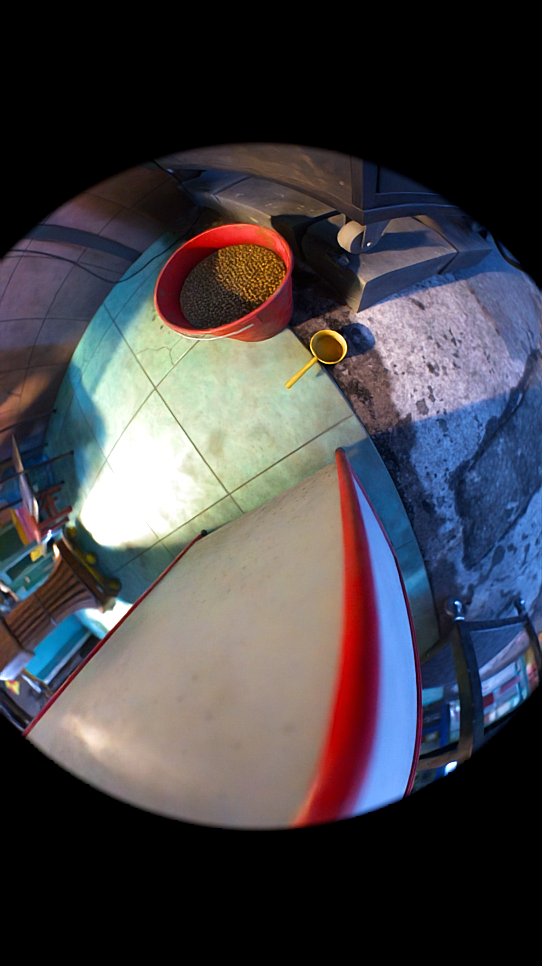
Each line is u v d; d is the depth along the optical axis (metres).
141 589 1.054
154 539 0.838
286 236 0.262
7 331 0.217
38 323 0.335
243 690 0.102
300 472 0.572
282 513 0.391
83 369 0.662
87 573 1.010
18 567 0.970
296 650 0.116
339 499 0.286
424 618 0.616
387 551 0.401
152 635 0.242
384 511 0.538
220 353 0.515
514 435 0.311
